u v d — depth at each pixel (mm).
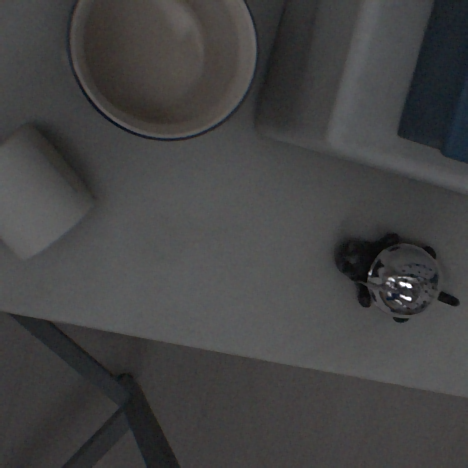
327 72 450
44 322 1264
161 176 540
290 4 531
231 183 557
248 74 455
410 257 567
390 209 601
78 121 516
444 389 645
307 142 466
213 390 1519
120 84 513
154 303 554
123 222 537
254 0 539
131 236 540
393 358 624
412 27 434
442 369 641
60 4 499
